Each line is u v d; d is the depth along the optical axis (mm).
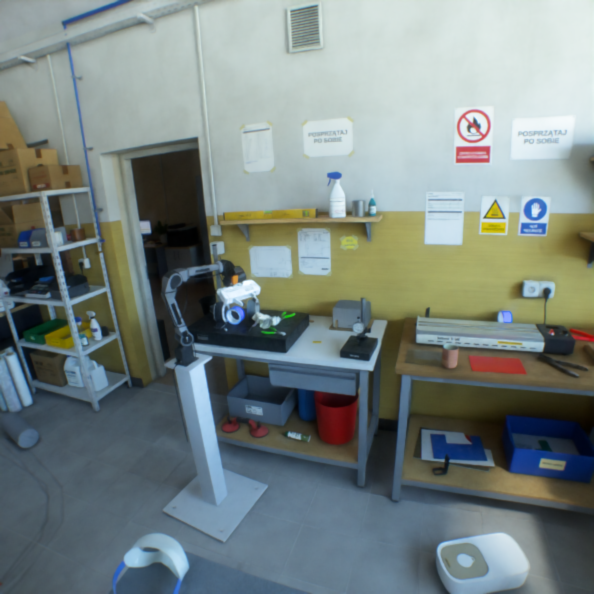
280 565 1646
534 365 1581
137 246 3095
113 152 2701
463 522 1785
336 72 1950
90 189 2775
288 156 2203
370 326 2200
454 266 2078
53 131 2761
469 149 1852
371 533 1783
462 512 1845
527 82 1659
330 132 2073
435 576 1530
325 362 1857
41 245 2605
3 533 1834
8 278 2955
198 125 2330
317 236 2305
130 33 2273
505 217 1896
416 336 1866
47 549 1740
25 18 2502
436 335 1827
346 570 1600
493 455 1965
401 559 1628
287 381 2012
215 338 2067
